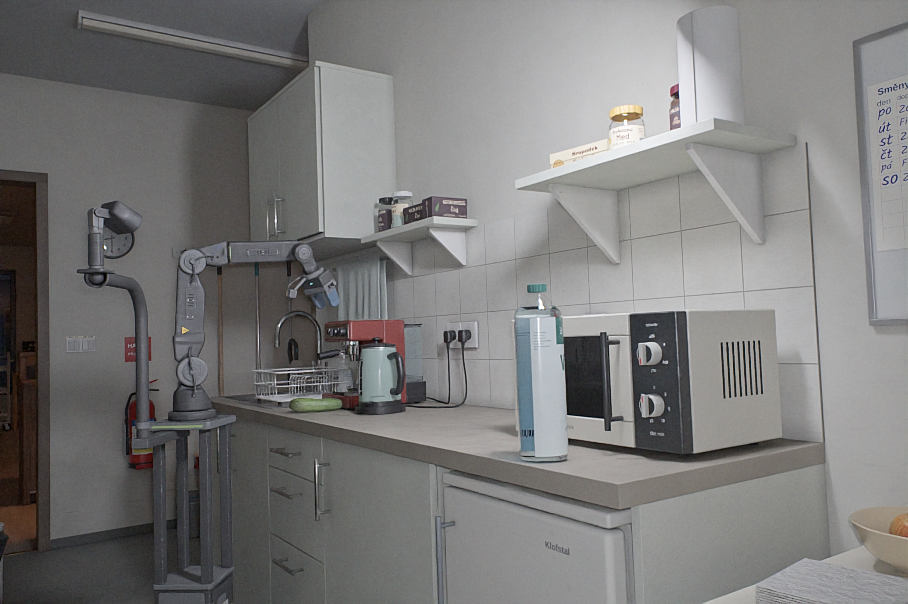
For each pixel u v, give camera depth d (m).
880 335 1.290
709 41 1.346
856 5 1.325
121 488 4.294
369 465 1.788
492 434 1.637
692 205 1.615
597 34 1.867
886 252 1.272
